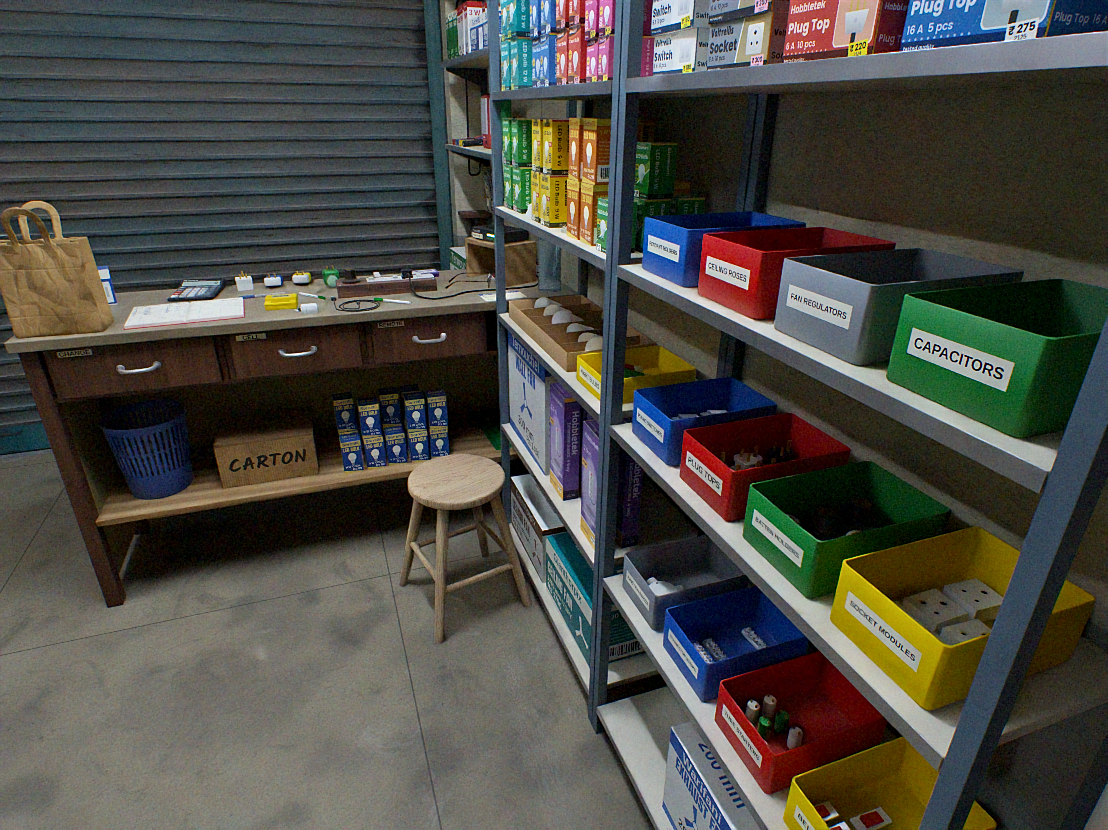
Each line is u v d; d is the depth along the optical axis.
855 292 0.697
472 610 2.095
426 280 2.186
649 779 1.459
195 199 2.887
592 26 1.197
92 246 2.827
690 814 1.268
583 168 1.333
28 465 2.932
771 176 1.207
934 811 0.659
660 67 1.025
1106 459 0.480
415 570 2.277
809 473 0.964
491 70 1.758
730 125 1.301
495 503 1.966
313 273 3.163
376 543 2.418
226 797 1.520
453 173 3.074
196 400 2.366
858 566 0.788
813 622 0.808
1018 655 0.554
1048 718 0.686
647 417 1.207
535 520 2.040
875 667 0.742
